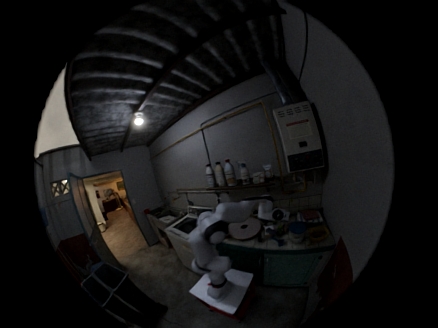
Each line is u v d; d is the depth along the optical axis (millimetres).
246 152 1088
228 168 942
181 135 1600
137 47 245
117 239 1949
